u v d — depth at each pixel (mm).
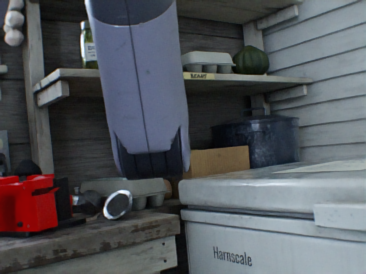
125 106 410
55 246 674
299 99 1501
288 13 1430
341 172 711
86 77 930
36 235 733
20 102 1128
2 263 624
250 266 781
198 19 1516
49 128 1078
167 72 399
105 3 351
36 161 1074
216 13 1437
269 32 1585
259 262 761
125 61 381
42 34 1176
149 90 399
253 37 1561
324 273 646
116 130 435
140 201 941
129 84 394
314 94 1448
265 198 729
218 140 1318
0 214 748
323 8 1384
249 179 774
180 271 1406
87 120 1242
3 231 748
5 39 1041
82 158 1226
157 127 422
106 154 1272
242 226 788
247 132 1211
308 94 1469
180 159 452
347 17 1318
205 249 890
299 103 1501
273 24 1504
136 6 351
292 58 1511
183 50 1467
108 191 1018
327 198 624
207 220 873
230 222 815
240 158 1127
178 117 433
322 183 632
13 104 1117
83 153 1228
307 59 1456
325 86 1411
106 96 422
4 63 1110
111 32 367
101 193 1033
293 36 1500
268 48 1599
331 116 1400
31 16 1064
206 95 1465
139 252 794
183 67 1177
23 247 645
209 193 854
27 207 720
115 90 404
